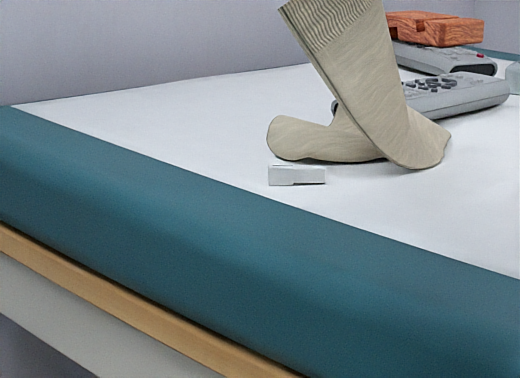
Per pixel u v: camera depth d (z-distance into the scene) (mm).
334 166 614
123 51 895
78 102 759
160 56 927
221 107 765
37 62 830
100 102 763
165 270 517
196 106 764
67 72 853
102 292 569
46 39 835
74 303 619
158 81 928
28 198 610
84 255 572
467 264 457
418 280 436
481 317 399
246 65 1008
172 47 936
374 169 611
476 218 523
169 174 583
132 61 904
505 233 500
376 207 537
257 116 740
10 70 812
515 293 423
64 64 850
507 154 654
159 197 541
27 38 821
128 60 900
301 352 451
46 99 840
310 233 493
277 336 461
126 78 900
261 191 558
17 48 815
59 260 601
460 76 793
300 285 452
